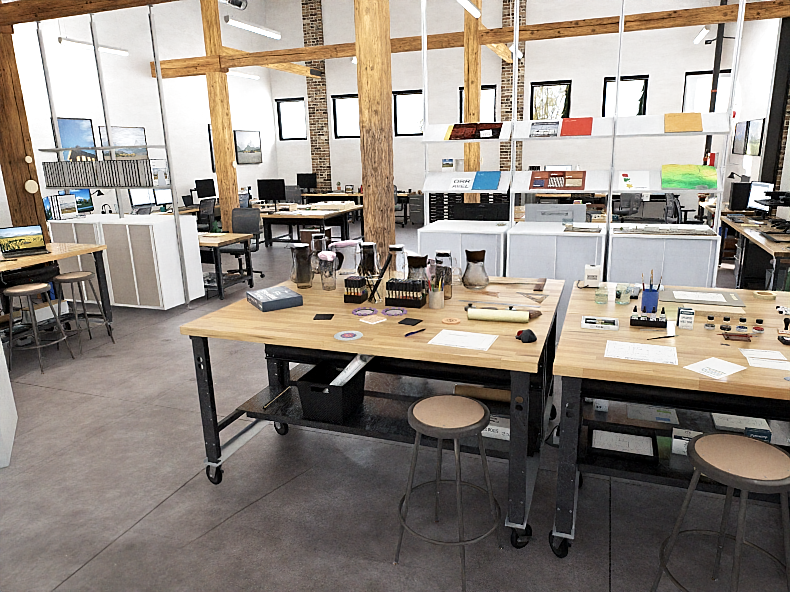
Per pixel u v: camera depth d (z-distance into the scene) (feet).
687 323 8.655
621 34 14.885
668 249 14.880
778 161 26.316
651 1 37.815
